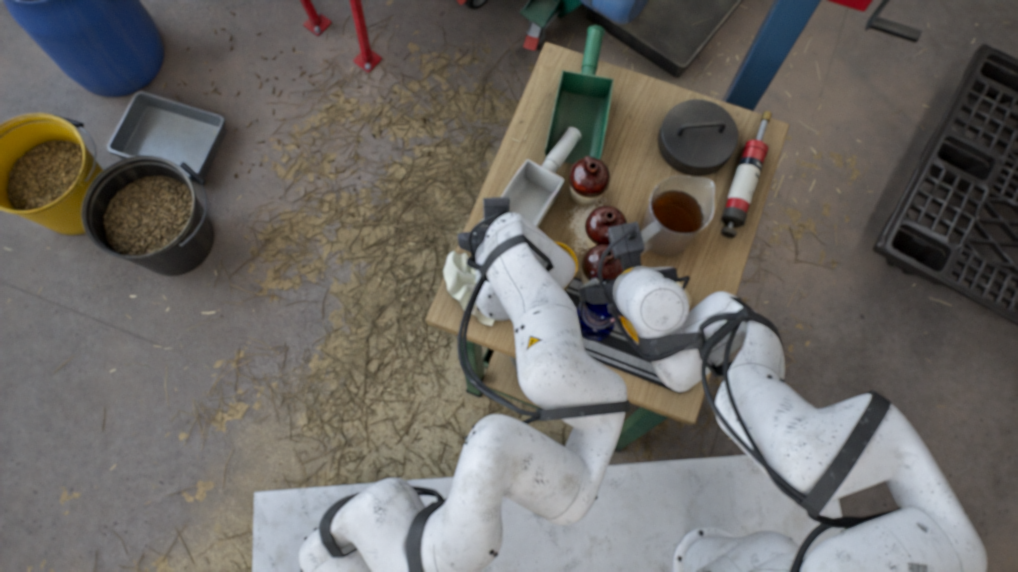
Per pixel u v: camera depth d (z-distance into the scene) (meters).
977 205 2.320
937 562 0.716
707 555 1.153
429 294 2.340
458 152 2.480
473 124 2.506
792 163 2.476
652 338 0.991
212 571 2.105
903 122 2.521
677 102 1.587
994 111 2.535
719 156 1.507
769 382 0.855
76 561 2.113
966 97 2.413
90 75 2.378
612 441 0.937
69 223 2.287
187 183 2.208
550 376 0.912
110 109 2.519
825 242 2.397
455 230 2.401
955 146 2.497
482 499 0.846
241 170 2.458
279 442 2.209
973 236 2.406
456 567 0.886
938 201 2.313
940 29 2.625
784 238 2.401
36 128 2.260
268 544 1.291
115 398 2.243
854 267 2.374
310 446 2.205
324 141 2.485
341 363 2.276
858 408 0.782
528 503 0.899
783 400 0.821
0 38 2.594
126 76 2.430
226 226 2.402
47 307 2.322
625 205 1.520
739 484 1.324
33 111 2.515
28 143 2.295
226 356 2.281
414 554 0.907
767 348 0.910
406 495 0.961
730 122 1.529
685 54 2.588
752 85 1.760
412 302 2.327
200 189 2.438
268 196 2.432
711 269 1.482
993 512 2.164
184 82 2.544
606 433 0.940
